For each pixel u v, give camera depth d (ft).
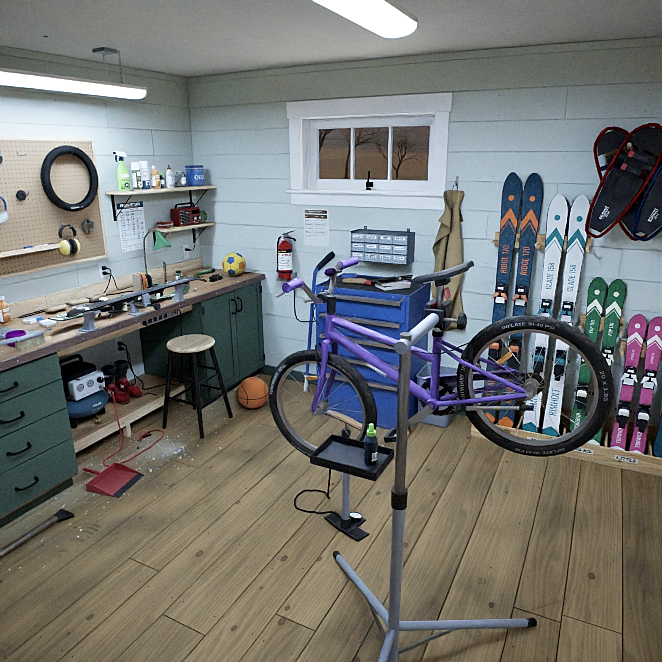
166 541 8.535
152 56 10.900
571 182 10.356
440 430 12.038
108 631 6.853
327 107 12.151
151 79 12.710
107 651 6.562
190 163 14.311
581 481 10.057
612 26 8.471
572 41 9.618
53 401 9.130
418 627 6.241
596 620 6.963
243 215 14.131
